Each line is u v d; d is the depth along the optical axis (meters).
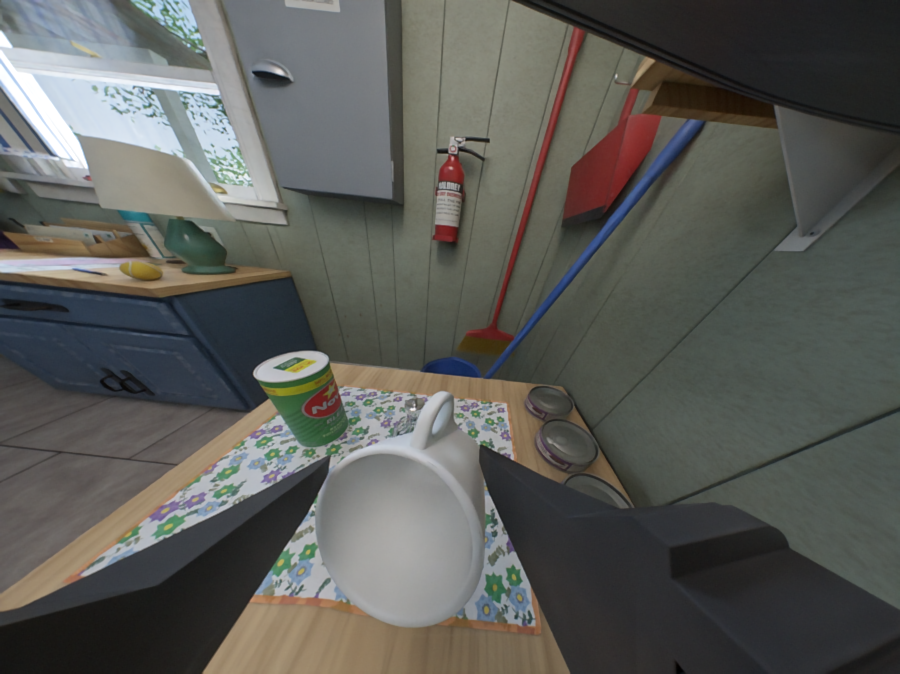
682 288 0.294
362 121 0.550
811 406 0.170
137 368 0.745
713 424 0.230
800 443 0.171
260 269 0.867
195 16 0.529
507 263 0.841
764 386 0.198
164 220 0.829
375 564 0.084
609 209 0.514
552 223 0.748
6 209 0.844
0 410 0.822
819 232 0.181
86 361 0.747
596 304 0.489
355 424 0.334
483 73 0.553
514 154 0.644
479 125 0.612
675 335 0.291
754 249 0.225
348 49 0.481
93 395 0.931
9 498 0.588
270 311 0.858
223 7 0.518
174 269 0.721
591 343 0.478
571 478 0.262
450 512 0.105
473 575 0.065
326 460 0.084
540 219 0.743
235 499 0.228
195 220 0.822
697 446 0.240
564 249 0.746
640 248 0.388
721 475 0.215
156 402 0.931
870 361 0.149
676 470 0.256
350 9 0.448
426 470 0.129
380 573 0.082
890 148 0.154
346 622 0.165
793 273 0.194
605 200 0.444
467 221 0.762
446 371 1.177
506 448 0.322
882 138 0.151
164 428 0.824
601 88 0.555
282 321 0.922
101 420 0.827
